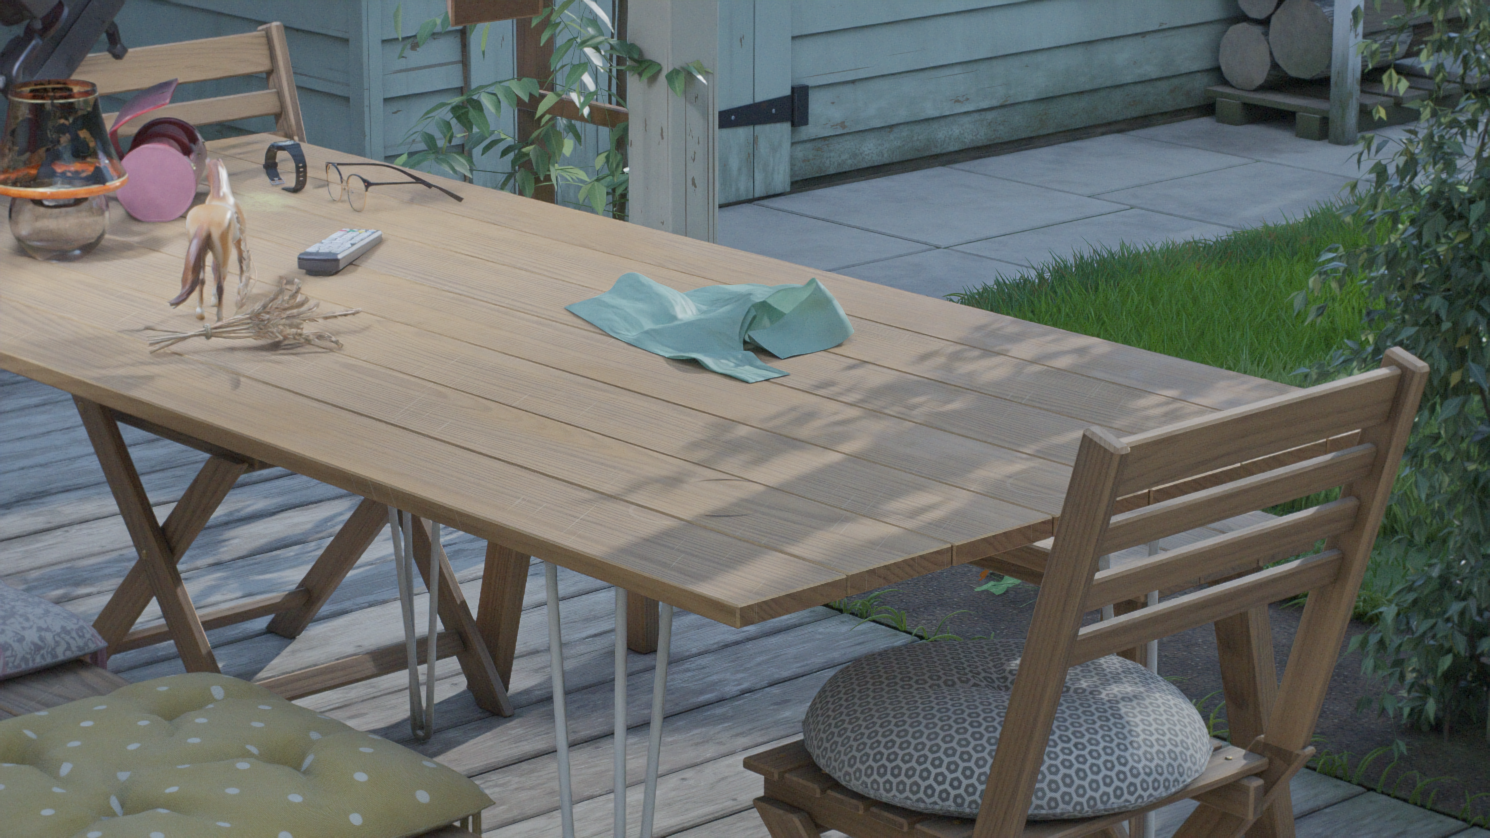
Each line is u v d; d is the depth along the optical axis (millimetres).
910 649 3654
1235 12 9191
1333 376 6569
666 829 4632
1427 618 4792
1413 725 5005
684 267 4308
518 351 3930
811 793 3519
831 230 7921
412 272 4280
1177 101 9116
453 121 7605
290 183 4757
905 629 5387
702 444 3585
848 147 8388
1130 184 8389
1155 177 8464
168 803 3312
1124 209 8148
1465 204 4600
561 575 5623
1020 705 3253
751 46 8093
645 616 5247
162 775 3357
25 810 3283
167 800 3312
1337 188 8354
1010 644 3679
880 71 8399
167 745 3436
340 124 7523
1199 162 8629
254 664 5228
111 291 4185
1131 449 3153
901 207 8144
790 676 5186
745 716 5030
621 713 3392
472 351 3930
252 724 3477
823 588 3176
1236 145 8830
